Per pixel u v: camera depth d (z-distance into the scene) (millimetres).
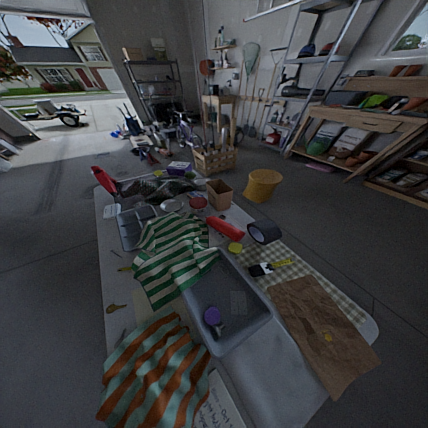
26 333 801
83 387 657
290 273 399
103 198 667
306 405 233
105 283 390
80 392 647
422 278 976
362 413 594
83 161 2465
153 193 613
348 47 1493
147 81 3132
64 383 667
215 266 416
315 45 1679
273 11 1781
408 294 908
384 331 780
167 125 3323
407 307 858
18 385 665
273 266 407
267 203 1574
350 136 1740
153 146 2939
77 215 1489
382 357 709
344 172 2033
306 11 1439
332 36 1539
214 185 563
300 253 1128
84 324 826
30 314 866
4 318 854
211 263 412
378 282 962
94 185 1902
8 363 717
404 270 1017
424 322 805
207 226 521
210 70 3099
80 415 603
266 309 310
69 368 701
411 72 1242
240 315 330
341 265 1052
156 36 2929
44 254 1163
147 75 3342
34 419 597
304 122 1823
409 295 903
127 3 2485
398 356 711
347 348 288
